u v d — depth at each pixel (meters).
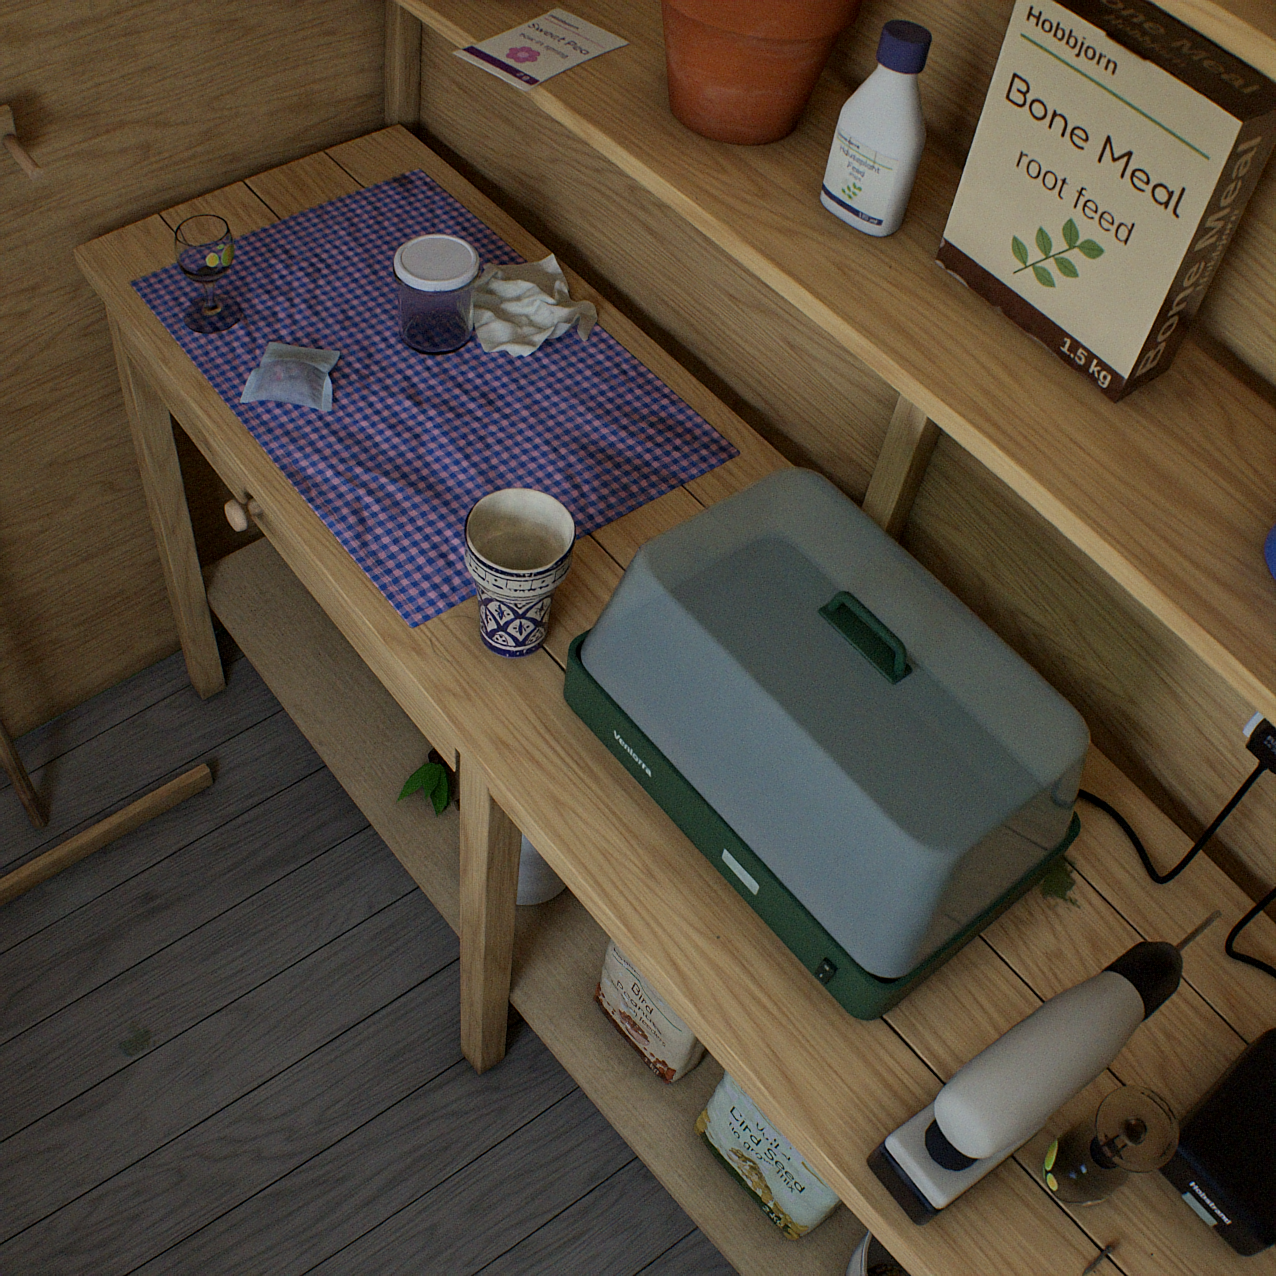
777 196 0.952
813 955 1.009
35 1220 1.586
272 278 1.440
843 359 1.278
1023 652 1.269
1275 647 0.750
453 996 1.866
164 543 1.807
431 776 1.791
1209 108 0.697
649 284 1.466
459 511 1.266
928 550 1.312
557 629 1.200
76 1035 1.752
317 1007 1.830
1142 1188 0.946
